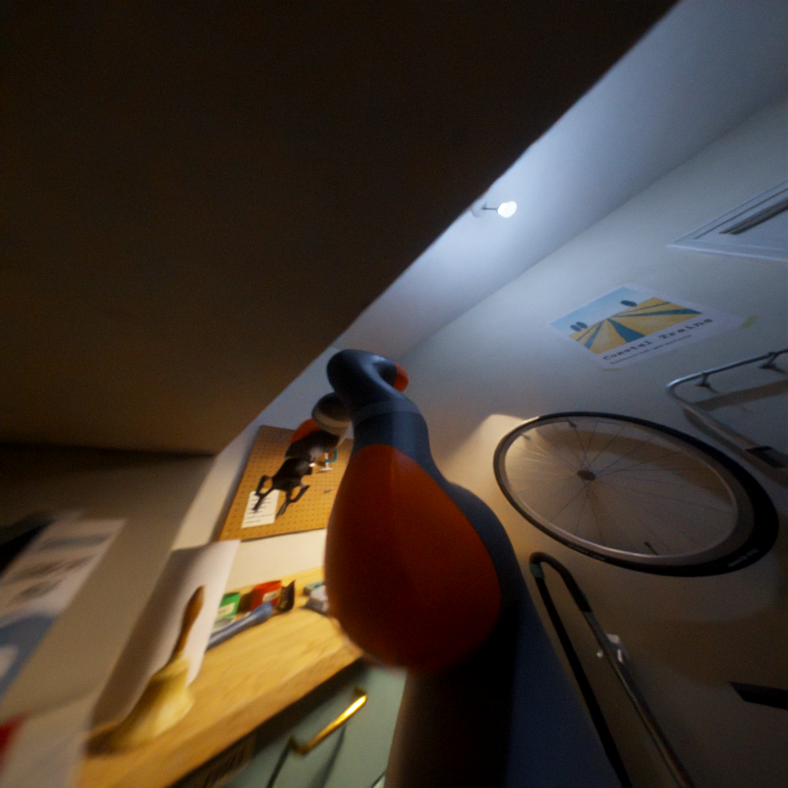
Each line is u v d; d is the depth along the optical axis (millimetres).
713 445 654
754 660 487
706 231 892
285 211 97
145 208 91
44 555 174
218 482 767
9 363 156
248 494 785
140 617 344
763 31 789
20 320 128
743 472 557
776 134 885
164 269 113
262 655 376
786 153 837
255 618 491
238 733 261
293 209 97
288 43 63
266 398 237
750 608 515
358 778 312
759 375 653
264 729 289
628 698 570
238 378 201
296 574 731
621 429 813
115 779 207
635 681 574
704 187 981
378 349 2096
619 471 768
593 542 735
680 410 732
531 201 1170
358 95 72
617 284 1056
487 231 1278
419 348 2054
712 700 499
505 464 1046
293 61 66
